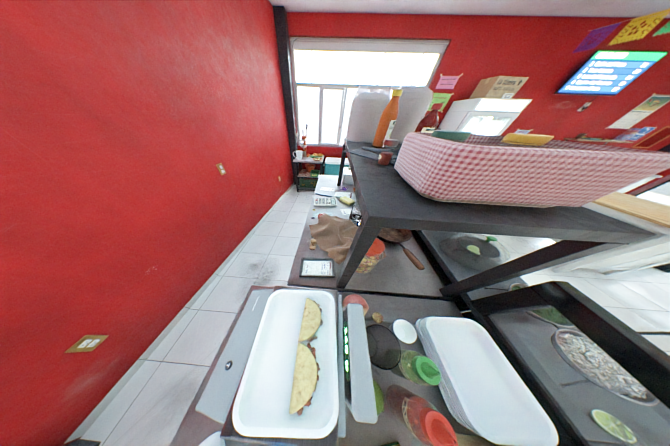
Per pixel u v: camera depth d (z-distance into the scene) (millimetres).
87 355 698
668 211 1259
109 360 778
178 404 814
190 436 292
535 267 318
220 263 1469
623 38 1392
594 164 186
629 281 1558
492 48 1752
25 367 550
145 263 859
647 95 1960
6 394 523
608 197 1465
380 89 2156
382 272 615
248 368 294
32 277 533
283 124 2318
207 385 324
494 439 260
